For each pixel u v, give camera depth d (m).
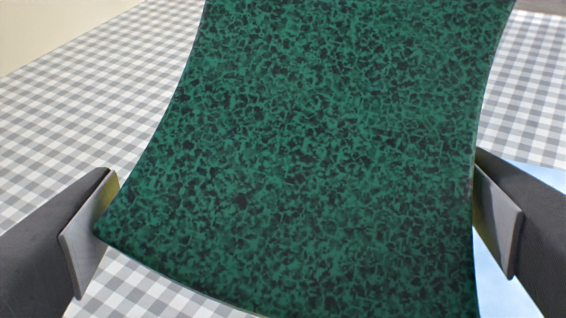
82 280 0.085
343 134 0.089
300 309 0.082
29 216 0.085
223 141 0.090
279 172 0.088
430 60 0.093
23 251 0.074
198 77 0.093
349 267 0.083
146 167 0.089
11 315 0.065
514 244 0.079
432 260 0.083
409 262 0.083
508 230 0.080
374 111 0.090
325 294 0.082
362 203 0.086
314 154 0.089
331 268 0.083
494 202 0.085
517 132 0.594
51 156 0.609
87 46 0.845
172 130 0.091
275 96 0.092
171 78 0.743
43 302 0.073
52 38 0.833
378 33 0.094
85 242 0.087
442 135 0.089
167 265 0.084
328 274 0.083
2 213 0.535
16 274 0.069
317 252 0.084
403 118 0.090
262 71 0.093
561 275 0.067
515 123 0.608
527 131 0.594
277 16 0.096
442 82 0.091
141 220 0.087
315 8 0.096
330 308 0.082
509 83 0.679
